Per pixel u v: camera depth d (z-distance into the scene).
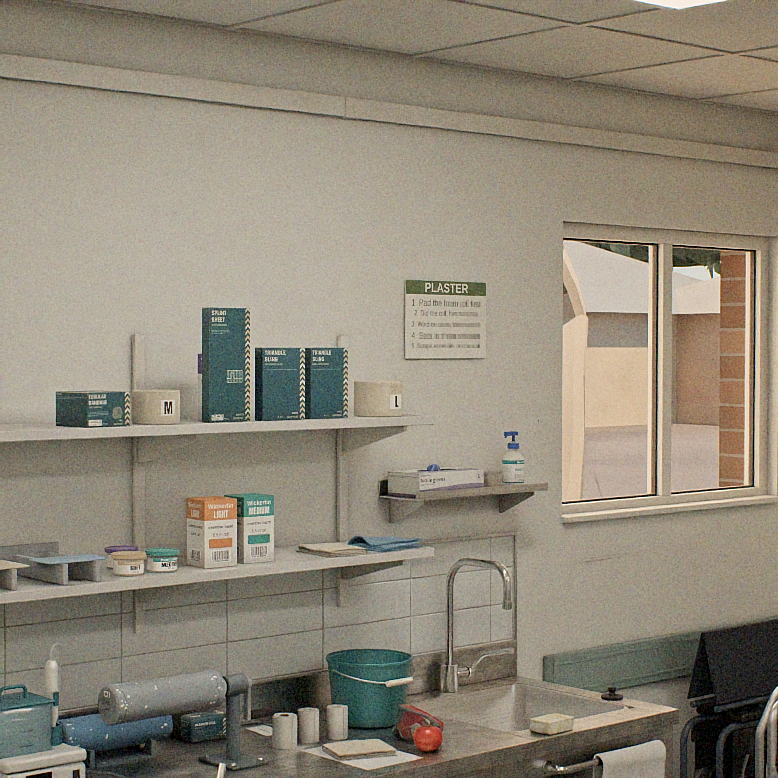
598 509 5.095
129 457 3.947
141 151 3.950
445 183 4.595
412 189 4.516
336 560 4.015
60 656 3.838
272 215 4.208
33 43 3.757
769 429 5.641
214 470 4.108
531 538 4.848
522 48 4.385
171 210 4.009
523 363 4.810
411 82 4.505
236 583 4.161
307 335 4.290
